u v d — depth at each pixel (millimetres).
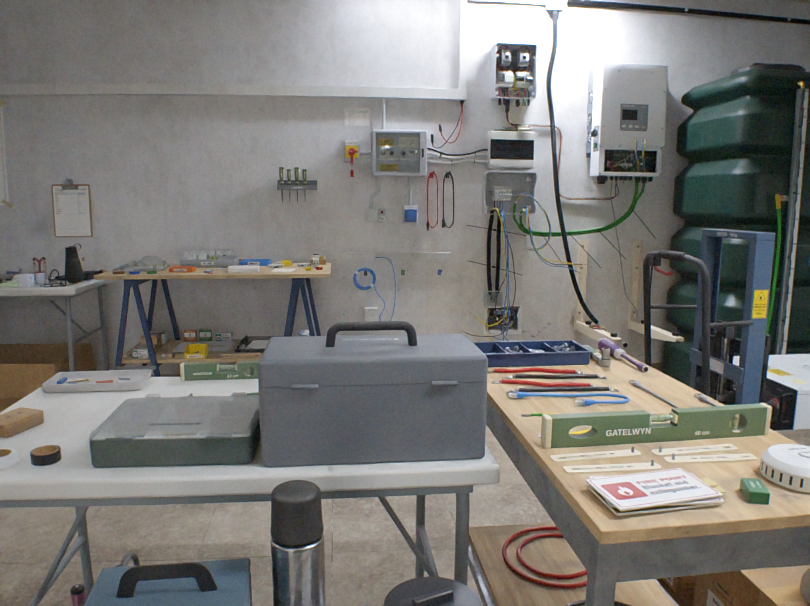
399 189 3842
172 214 3712
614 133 3710
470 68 3774
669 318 4010
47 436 1148
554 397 1226
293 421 1021
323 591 873
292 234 3812
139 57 3550
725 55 3940
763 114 3192
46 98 3525
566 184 3955
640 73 3671
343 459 1041
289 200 3747
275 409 1014
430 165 3840
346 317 3930
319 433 1029
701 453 942
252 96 3657
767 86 3195
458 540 1098
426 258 3904
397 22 3683
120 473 996
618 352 1519
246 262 3586
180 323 3819
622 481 812
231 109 3655
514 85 3750
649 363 2242
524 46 3728
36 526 2177
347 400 1026
